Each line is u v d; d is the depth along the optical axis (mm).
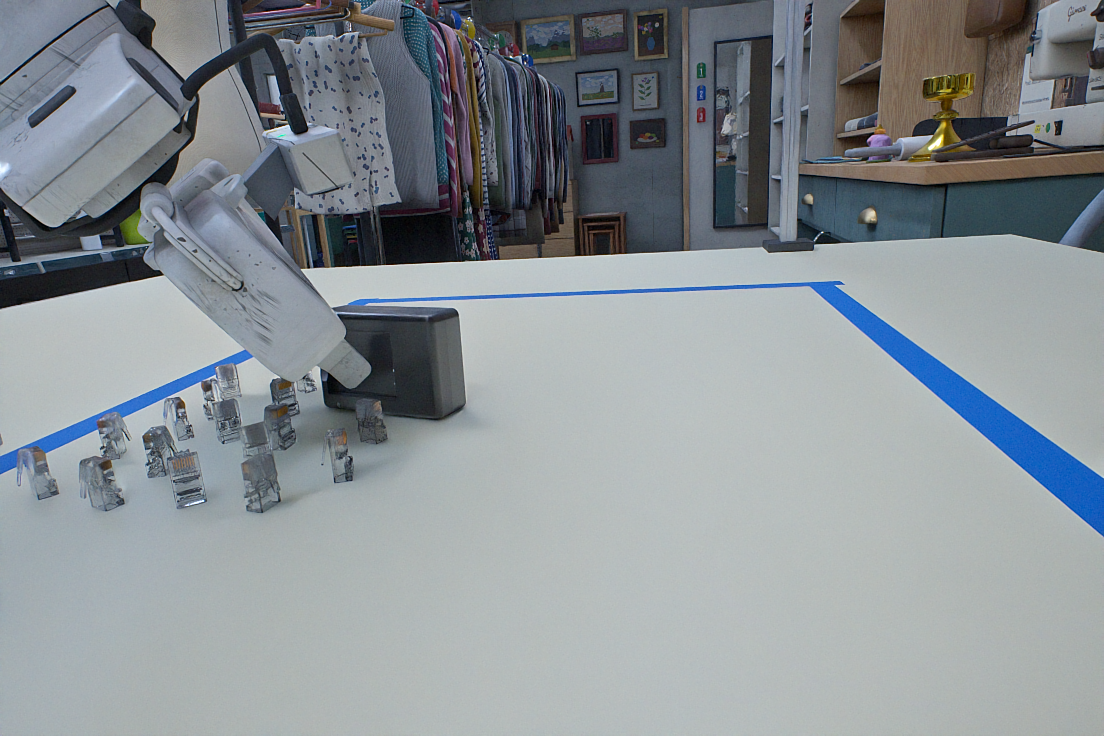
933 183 1196
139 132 264
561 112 4467
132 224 3659
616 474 306
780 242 983
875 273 755
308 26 2224
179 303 886
